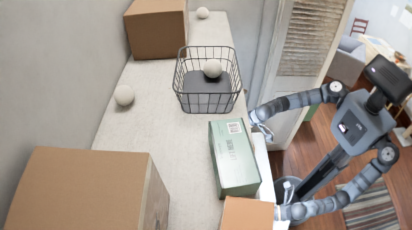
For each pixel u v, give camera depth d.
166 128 0.561
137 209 0.227
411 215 1.417
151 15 0.651
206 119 0.581
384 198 1.613
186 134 0.547
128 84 0.692
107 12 0.587
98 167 0.265
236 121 0.479
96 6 0.514
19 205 0.213
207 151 0.511
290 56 1.224
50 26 0.337
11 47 0.243
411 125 1.944
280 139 1.938
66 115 0.414
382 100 0.594
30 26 0.281
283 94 1.469
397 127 2.247
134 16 0.648
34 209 0.213
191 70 0.731
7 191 0.229
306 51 1.180
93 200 0.232
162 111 0.604
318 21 1.032
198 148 0.518
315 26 1.056
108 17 0.599
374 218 1.494
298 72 1.321
